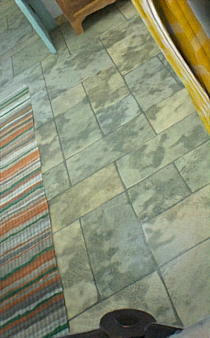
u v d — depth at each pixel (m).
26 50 4.278
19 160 2.892
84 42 3.777
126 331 0.176
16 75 3.955
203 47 0.394
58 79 3.499
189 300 1.642
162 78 2.816
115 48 3.425
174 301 1.667
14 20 5.144
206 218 1.878
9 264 2.229
